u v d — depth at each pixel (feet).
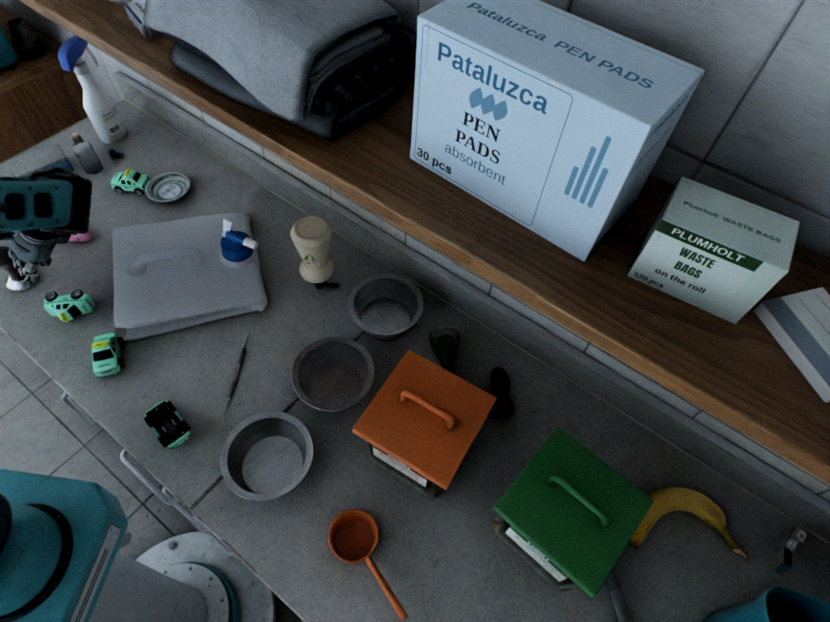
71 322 3.344
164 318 3.215
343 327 3.412
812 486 2.694
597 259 1.848
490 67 1.595
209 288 3.378
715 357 1.641
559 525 2.369
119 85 4.549
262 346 3.306
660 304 1.748
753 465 2.768
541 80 1.508
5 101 4.581
